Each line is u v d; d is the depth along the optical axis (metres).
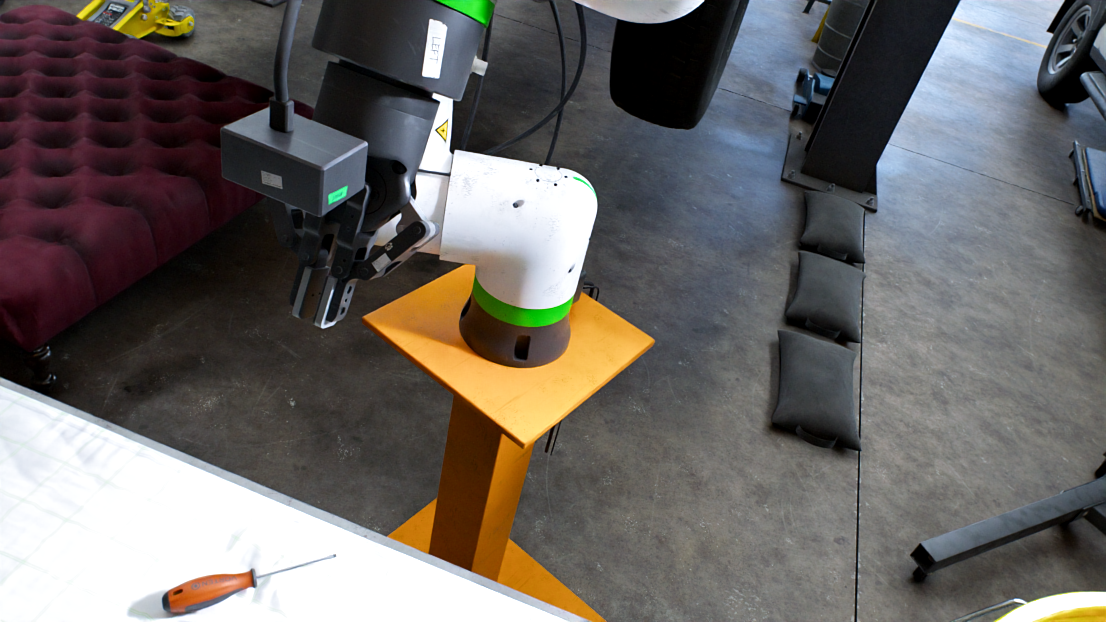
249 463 1.867
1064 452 2.546
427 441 2.030
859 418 2.475
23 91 2.210
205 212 2.143
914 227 3.550
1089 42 5.004
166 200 2.017
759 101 4.324
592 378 1.052
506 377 1.019
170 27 3.390
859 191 3.659
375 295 2.422
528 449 1.254
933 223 3.622
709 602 1.842
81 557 0.707
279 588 0.724
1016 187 4.159
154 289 2.242
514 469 1.252
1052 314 3.213
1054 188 4.261
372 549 0.774
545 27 4.500
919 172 4.040
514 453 1.213
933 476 2.330
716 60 1.985
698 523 2.013
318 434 1.974
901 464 2.341
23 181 1.906
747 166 3.668
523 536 1.873
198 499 0.776
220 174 2.168
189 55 3.349
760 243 3.154
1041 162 4.522
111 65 2.431
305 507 0.795
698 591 1.859
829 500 2.169
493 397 0.987
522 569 1.791
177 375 2.023
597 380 1.051
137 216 1.946
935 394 2.637
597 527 1.938
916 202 3.757
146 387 1.973
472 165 0.918
